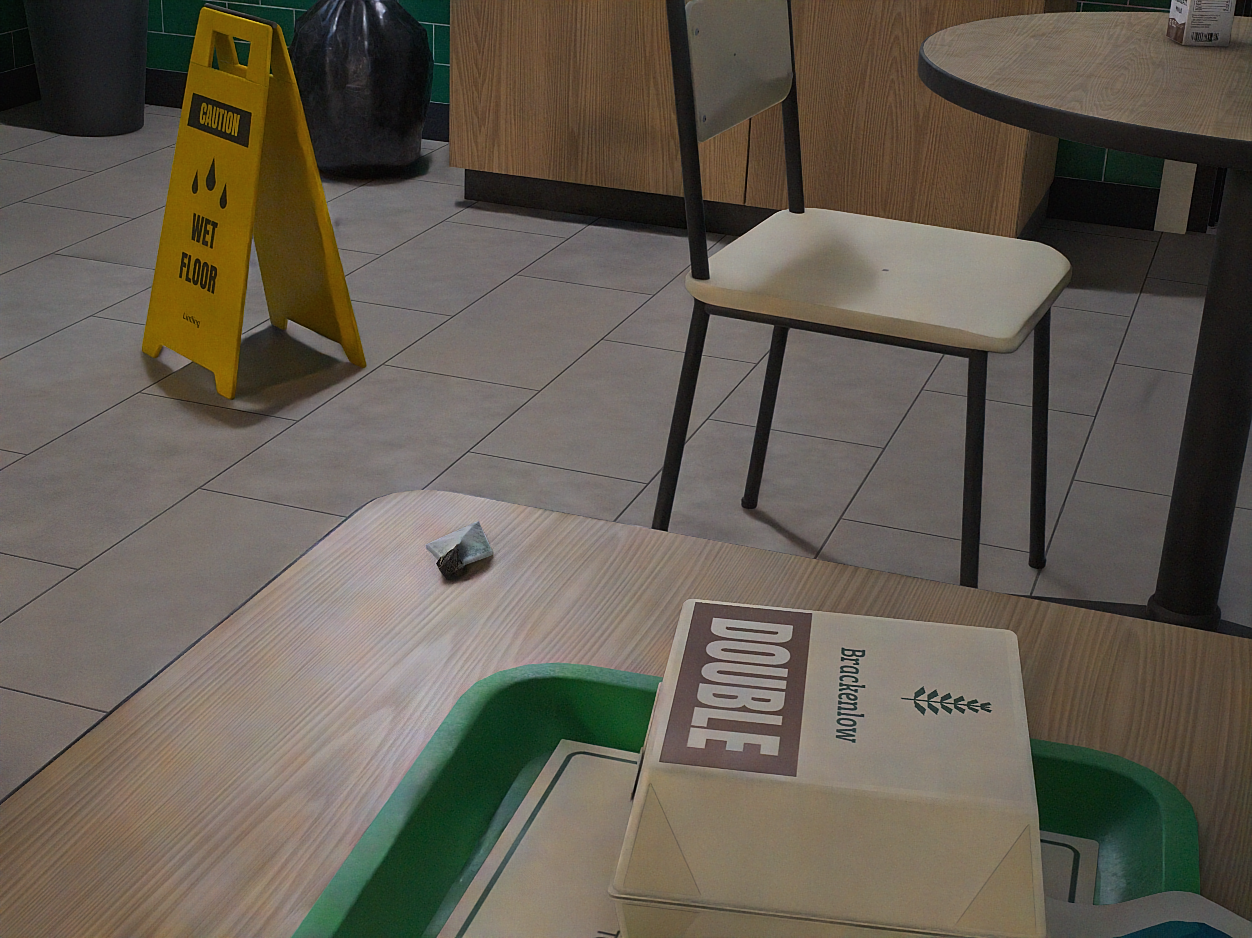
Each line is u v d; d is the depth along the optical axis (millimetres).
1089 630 817
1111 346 3531
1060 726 740
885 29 3777
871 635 623
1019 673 604
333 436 2965
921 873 537
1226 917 603
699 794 541
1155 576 2611
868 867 539
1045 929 538
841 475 2901
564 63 4040
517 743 701
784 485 2856
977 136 3791
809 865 541
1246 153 1750
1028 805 531
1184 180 4255
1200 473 2246
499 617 806
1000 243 2458
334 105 4317
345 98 4309
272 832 651
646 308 3633
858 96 3845
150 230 3993
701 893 548
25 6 4661
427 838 633
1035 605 837
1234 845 668
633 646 787
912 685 592
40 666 2255
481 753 684
